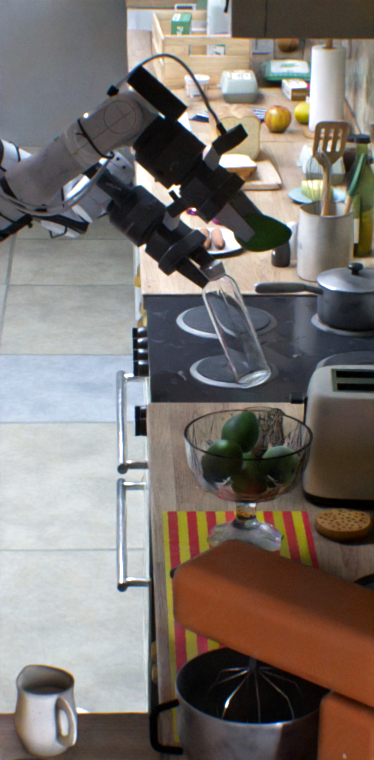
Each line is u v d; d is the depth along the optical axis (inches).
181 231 137.66
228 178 118.24
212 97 231.86
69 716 98.94
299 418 142.85
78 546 203.96
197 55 234.31
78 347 256.94
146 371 158.89
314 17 135.65
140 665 181.66
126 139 116.33
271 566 91.90
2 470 221.07
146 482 160.06
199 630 91.92
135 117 115.80
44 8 321.83
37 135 329.43
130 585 153.92
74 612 190.81
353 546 123.93
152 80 117.03
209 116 204.85
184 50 233.59
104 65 325.65
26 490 216.31
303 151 200.82
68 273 284.40
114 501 214.09
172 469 134.27
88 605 192.16
